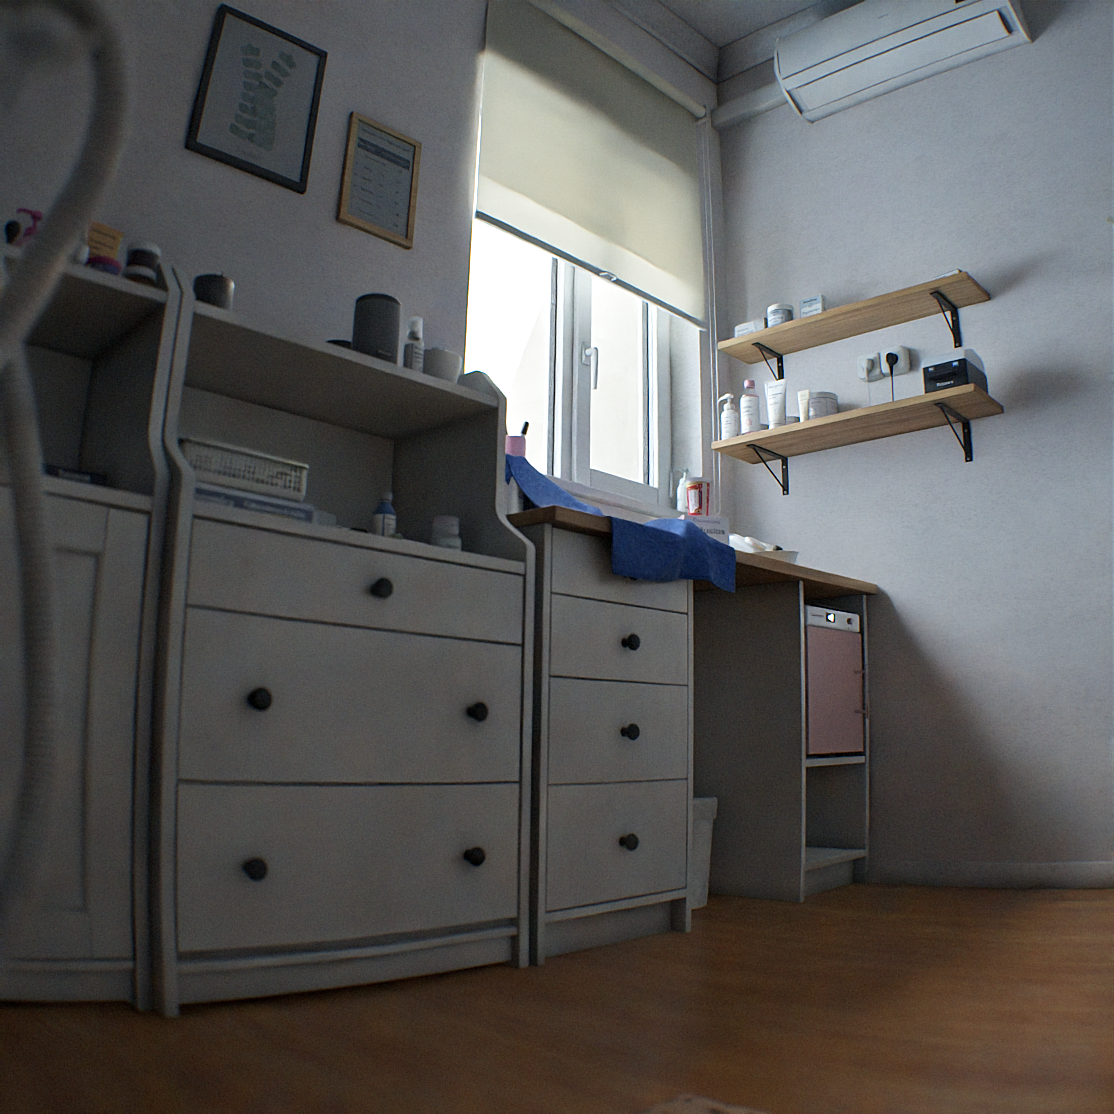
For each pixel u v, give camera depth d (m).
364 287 2.197
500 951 1.651
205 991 1.246
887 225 2.907
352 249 2.185
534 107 2.696
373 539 1.572
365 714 1.513
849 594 2.739
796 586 2.491
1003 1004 1.269
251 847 1.331
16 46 0.503
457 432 2.018
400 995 1.429
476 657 1.695
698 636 2.680
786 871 2.358
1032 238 2.559
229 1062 1.030
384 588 1.536
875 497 2.803
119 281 1.389
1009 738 2.397
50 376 1.615
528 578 1.807
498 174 2.546
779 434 2.806
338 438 2.067
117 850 1.216
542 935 1.691
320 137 2.153
